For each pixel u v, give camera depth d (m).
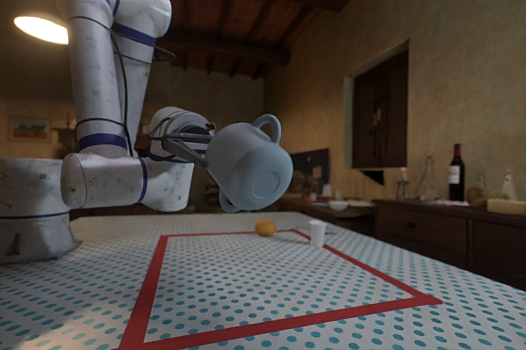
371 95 2.416
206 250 0.892
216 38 3.675
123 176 0.508
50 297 0.547
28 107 4.145
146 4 0.763
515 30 1.321
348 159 2.682
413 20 1.882
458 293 0.602
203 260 0.788
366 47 2.355
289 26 3.441
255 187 0.292
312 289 0.602
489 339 0.439
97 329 0.437
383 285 0.633
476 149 1.457
